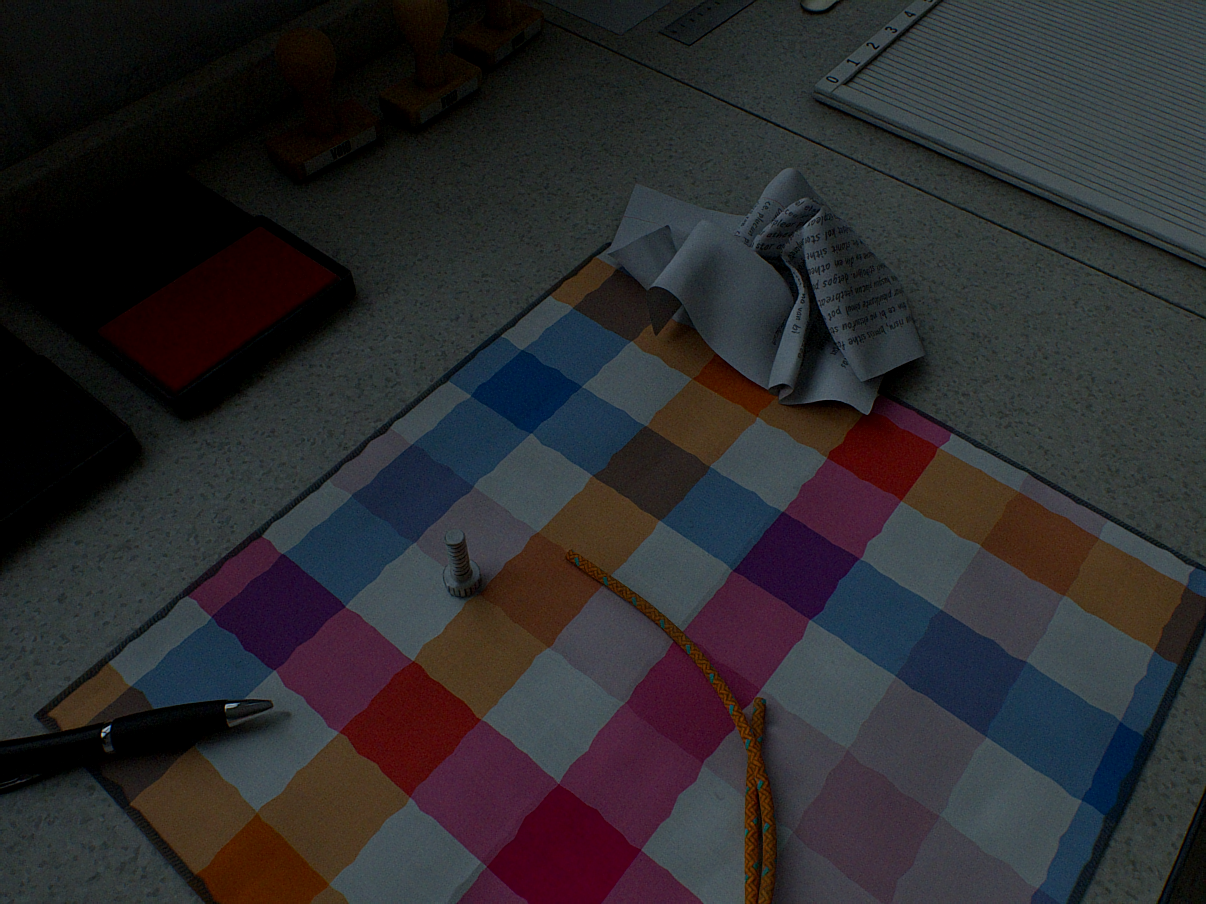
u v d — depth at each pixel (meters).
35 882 0.329
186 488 0.428
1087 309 0.504
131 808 0.344
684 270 0.458
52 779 0.350
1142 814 0.348
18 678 0.373
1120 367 0.479
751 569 0.405
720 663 0.379
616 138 0.587
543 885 0.330
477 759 0.356
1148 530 0.422
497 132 0.589
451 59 0.606
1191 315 0.502
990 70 0.625
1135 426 0.457
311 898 0.327
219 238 0.523
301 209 0.543
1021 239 0.536
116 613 0.391
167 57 0.561
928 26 0.656
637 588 0.399
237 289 0.484
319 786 0.349
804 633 0.388
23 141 0.520
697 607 0.394
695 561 0.407
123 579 0.400
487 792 0.349
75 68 0.522
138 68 0.550
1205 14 0.671
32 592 0.396
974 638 0.388
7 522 0.399
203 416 0.452
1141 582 0.405
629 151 0.579
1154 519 0.425
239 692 0.370
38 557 0.406
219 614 0.390
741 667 0.379
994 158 0.562
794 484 0.432
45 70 0.510
